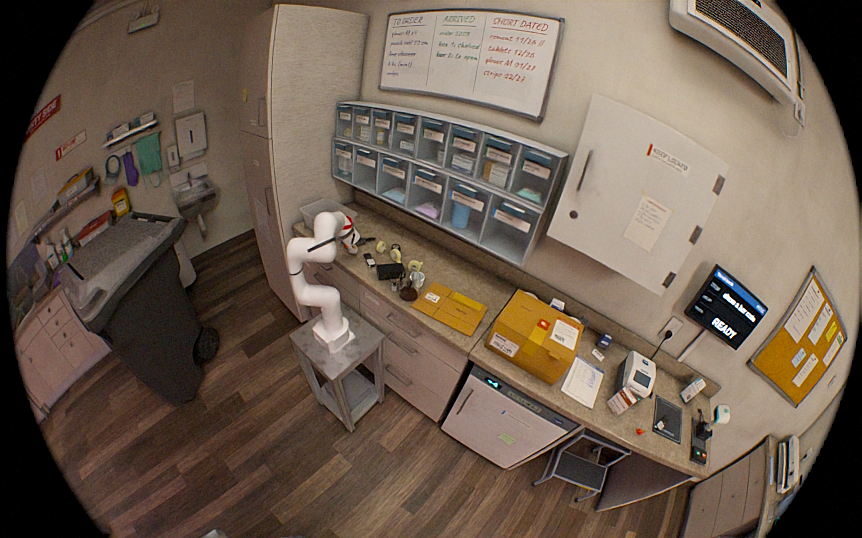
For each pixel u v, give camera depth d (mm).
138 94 877
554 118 862
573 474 1063
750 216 481
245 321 1834
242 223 2533
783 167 286
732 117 403
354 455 1262
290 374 1593
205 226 2132
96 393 657
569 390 838
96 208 903
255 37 817
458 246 1389
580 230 768
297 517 859
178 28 825
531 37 735
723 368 692
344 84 1225
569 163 908
